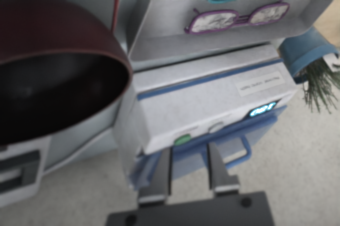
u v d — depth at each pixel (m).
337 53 0.703
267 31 0.458
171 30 0.374
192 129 0.391
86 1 0.286
